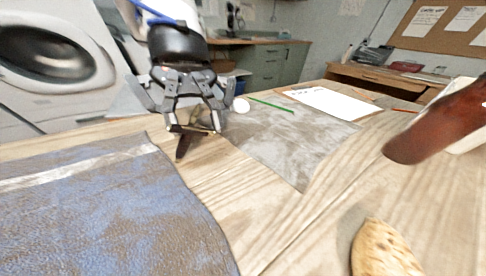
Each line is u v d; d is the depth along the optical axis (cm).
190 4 21.1
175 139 31.4
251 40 178.2
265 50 197.5
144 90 19.1
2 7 73.1
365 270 13.9
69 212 18.5
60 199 19.7
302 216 20.3
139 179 22.8
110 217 18.3
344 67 166.9
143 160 25.7
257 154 29.1
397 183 26.0
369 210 21.7
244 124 37.6
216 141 31.7
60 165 23.8
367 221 18.1
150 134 32.1
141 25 54.1
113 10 140.2
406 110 50.5
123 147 27.9
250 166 26.8
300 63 256.2
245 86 239.9
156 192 21.3
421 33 156.6
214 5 180.7
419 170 28.9
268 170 26.4
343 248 17.7
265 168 26.7
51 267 14.5
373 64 178.0
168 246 16.4
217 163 26.9
